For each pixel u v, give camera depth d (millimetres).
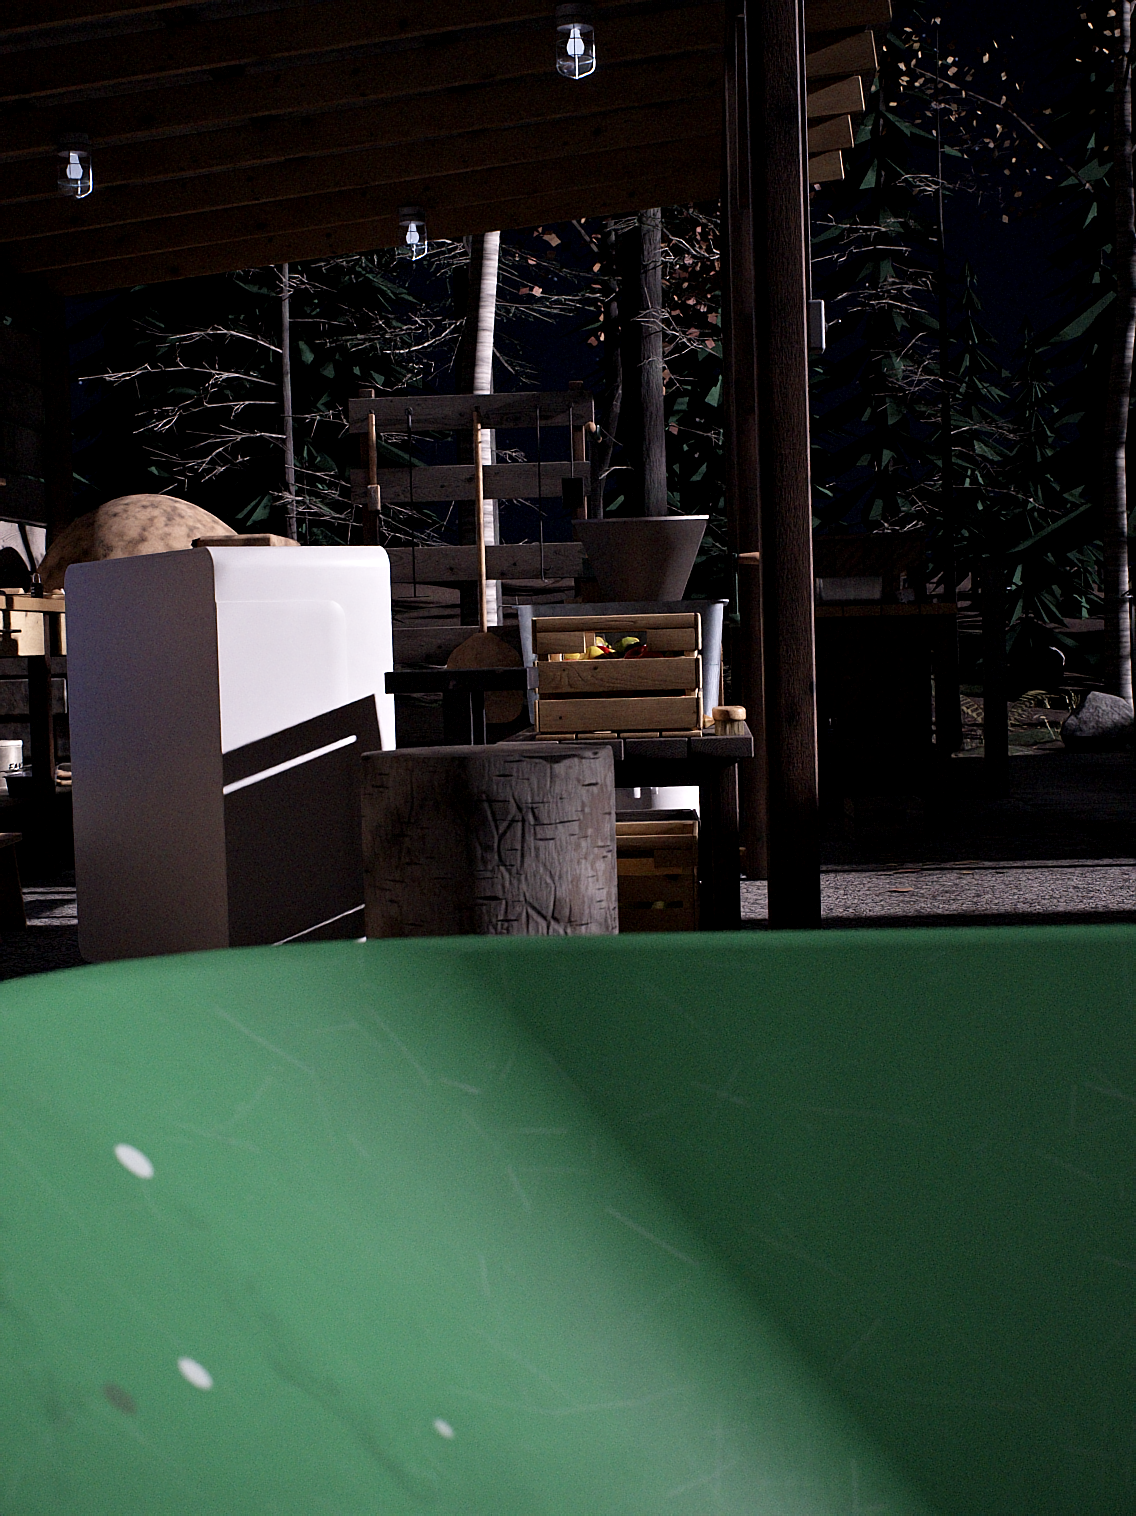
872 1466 684
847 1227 710
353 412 9335
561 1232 709
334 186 8169
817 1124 722
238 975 732
